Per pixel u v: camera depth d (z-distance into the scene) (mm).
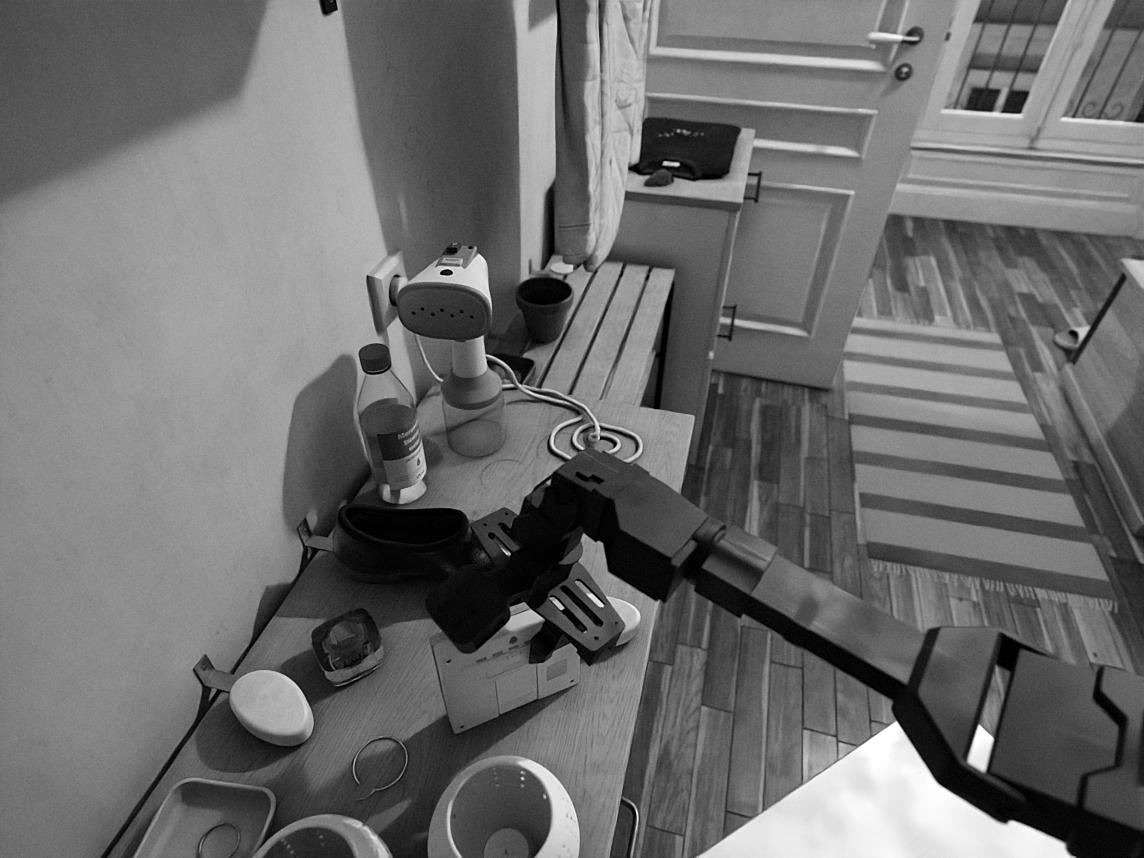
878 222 1981
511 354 1317
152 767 642
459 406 893
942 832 705
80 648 540
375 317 906
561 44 839
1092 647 1623
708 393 2373
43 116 440
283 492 771
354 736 654
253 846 578
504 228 1344
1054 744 352
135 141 508
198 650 677
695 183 1546
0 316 435
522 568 510
